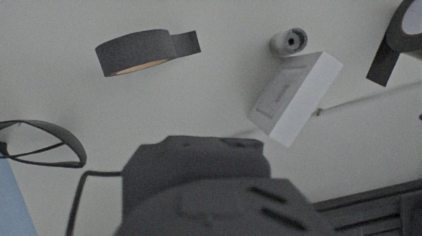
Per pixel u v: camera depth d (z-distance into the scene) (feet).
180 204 0.235
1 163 0.998
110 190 1.061
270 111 0.838
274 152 1.089
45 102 0.970
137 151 0.377
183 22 0.959
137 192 0.323
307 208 0.250
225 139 0.386
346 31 1.021
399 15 0.986
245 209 0.238
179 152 0.320
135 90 0.991
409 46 0.891
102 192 1.060
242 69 1.013
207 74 1.004
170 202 0.245
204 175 0.326
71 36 0.933
